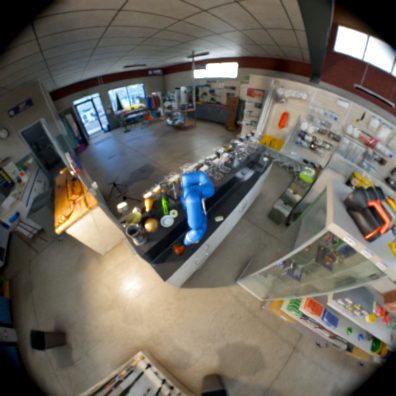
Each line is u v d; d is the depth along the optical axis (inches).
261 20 36.57
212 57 154.97
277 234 73.71
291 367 25.22
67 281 51.62
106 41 51.87
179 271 37.02
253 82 108.78
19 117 57.36
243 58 133.71
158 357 33.87
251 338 38.60
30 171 76.86
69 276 53.89
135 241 30.95
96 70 118.97
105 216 56.34
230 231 77.01
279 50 78.72
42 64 35.32
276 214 75.59
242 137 58.49
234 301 51.04
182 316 47.20
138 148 160.25
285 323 40.47
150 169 123.43
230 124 193.26
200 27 56.37
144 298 52.02
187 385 25.46
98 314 43.47
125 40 60.81
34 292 40.69
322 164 108.57
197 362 32.98
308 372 20.74
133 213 35.20
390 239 8.49
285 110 106.56
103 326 39.96
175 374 28.92
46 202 54.18
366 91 45.70
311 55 47.15
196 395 22.06
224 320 45.46
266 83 100.99
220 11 34.34
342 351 19.44
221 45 96.25
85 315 41.58
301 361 25.82
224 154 49.00
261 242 70.99
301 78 104.73
